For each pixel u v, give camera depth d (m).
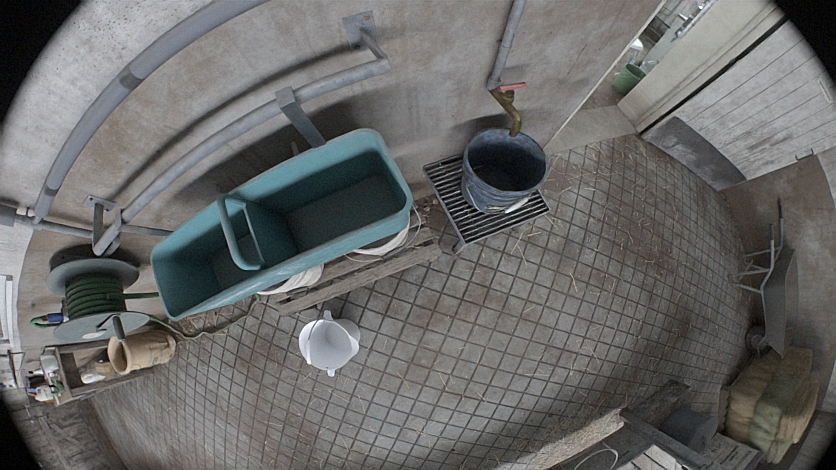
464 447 1.185
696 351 1.229
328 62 0.337
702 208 1.351
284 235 0.560
